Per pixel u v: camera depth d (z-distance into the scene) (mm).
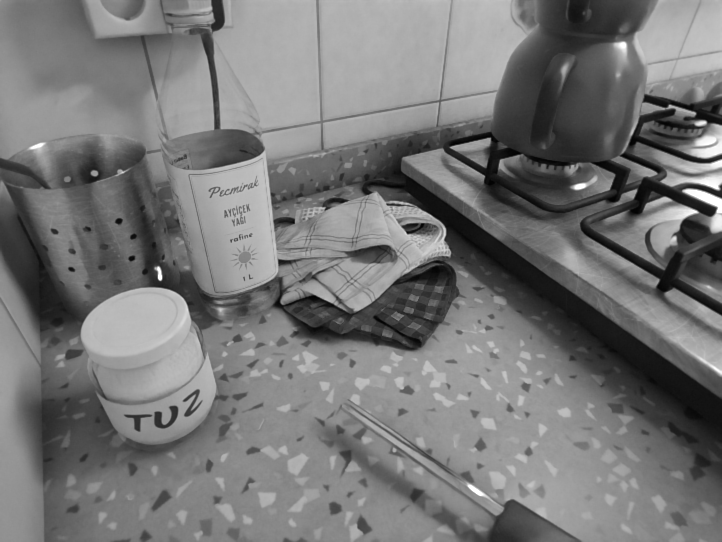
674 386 382
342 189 693
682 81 984
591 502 327
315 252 498
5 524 257
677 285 401
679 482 340
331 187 689
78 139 456
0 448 282
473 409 387
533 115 468
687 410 390
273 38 547
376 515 318
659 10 847
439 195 582
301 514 318
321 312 456
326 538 306
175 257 551
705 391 360
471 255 563
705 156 653
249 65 550
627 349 411
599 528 313
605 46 476
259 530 309
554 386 408
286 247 514
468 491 306
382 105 669
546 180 578
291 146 633
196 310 479
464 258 558
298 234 530
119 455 350
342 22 577
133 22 438
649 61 912
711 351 358
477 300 497
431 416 381
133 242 426
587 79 479
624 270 439
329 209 546
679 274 403
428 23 635
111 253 416
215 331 455
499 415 383
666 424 379
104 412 380
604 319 424
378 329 446
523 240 478
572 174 601
